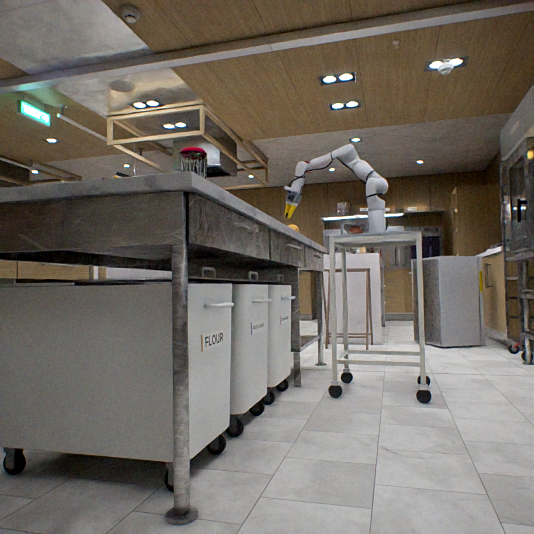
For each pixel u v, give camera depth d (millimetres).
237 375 1731
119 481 1365
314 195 8553
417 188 8075
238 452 1590
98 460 1538
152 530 1083
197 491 1288
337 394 2345
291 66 3807
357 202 8340
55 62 3673
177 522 1106
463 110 4829
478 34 3369
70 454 1599
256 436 1759
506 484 1299
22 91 4191
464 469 1410
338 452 1574
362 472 1401
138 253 1623
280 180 8275
